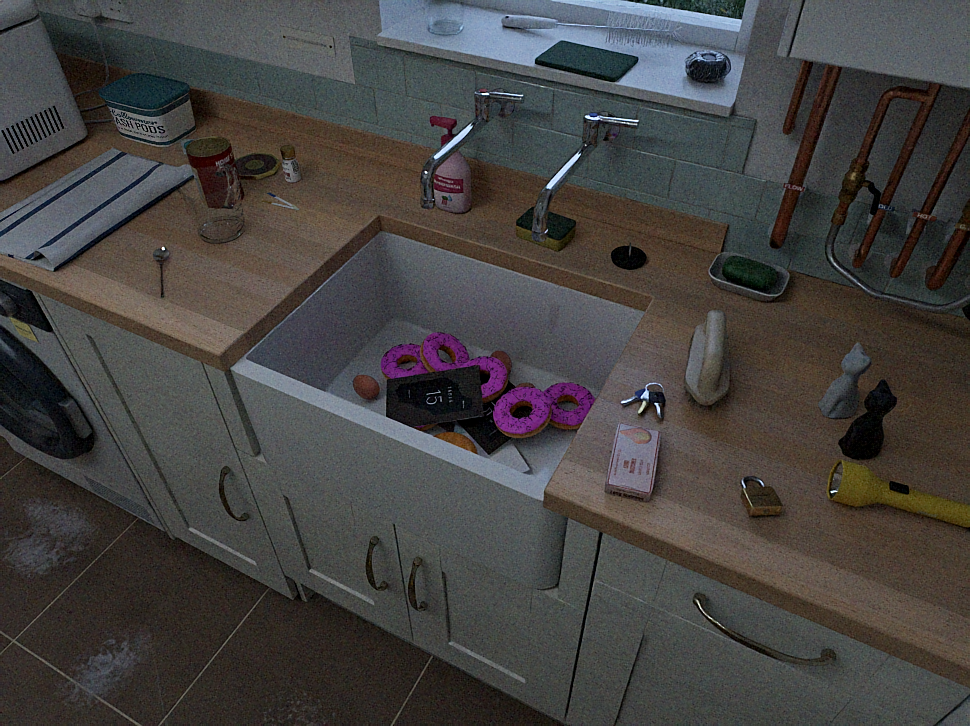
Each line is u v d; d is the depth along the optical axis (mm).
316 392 1112
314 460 1217
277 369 1258
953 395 1047
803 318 1170
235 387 1226
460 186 1349
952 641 788
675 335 1143
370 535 1318
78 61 1795
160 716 1603
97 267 1279
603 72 1186
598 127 1170
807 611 836
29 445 2010
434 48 1293
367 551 1370
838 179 1127
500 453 1287
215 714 1606
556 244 1292
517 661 1382
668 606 1003
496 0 1415
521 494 982
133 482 1775
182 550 1900
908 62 726
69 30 1750
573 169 1138
